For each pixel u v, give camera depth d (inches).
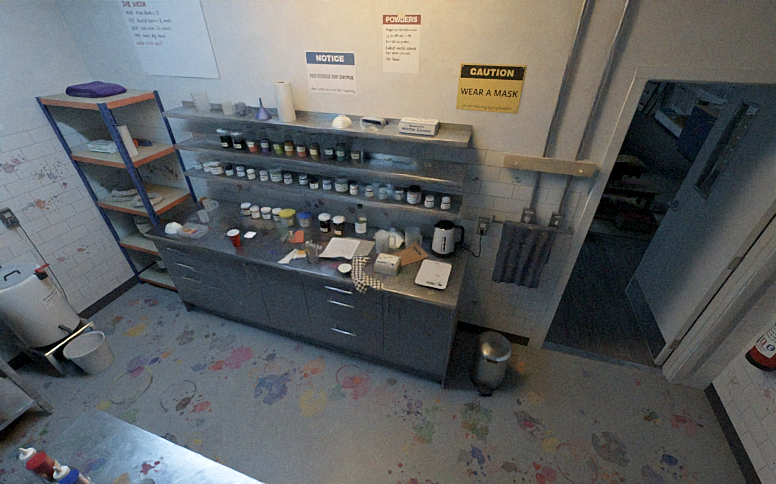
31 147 97.91
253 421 90.35
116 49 99.65
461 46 70.43
